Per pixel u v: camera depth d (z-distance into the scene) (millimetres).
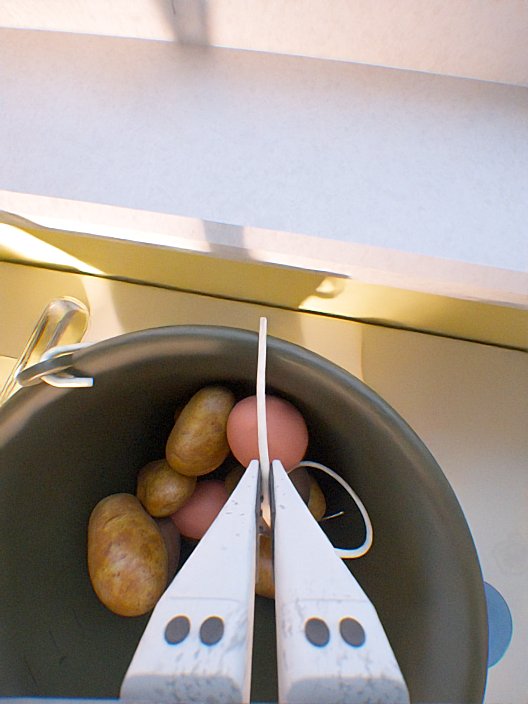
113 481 266
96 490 244
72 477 212
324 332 381
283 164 127
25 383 132
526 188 122
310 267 140
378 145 126
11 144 134
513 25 106
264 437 118
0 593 166
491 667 338
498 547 350
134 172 130
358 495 224
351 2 109
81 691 178
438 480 135
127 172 130
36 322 399
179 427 198
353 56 127
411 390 370
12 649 164
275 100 130
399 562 170
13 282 405
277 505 85
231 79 132
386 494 167
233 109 131
